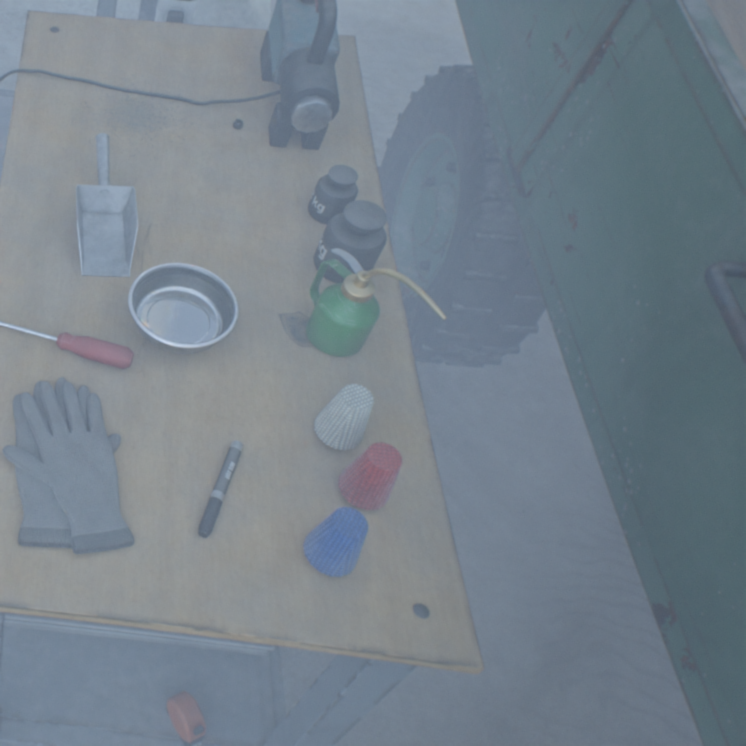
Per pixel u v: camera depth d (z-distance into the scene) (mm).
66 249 1420
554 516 2130
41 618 1681
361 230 1326
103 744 1621
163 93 1656
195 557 1124
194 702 1597
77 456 1173
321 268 1309
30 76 1670
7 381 1266
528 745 1839
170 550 1128
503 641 1954
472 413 2285
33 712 1642
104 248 1423
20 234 1435
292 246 1443
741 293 1060
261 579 1112
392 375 1301
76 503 1134
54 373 1278
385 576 1123
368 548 1143
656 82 1245
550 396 2326
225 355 1310
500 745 1836
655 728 1875
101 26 1768
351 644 1073
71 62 1699
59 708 1648
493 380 2347
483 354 2086
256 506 1169
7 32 3139
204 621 1078
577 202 1380
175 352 1286
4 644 1709
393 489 1194
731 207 1089
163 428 1232
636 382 1210
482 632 1962
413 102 2307
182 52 1729
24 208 1470
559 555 2074
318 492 1186
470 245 1914
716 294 1022
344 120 1628
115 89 1654
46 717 1639
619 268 1268
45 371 1279
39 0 3256
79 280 1383
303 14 1587
